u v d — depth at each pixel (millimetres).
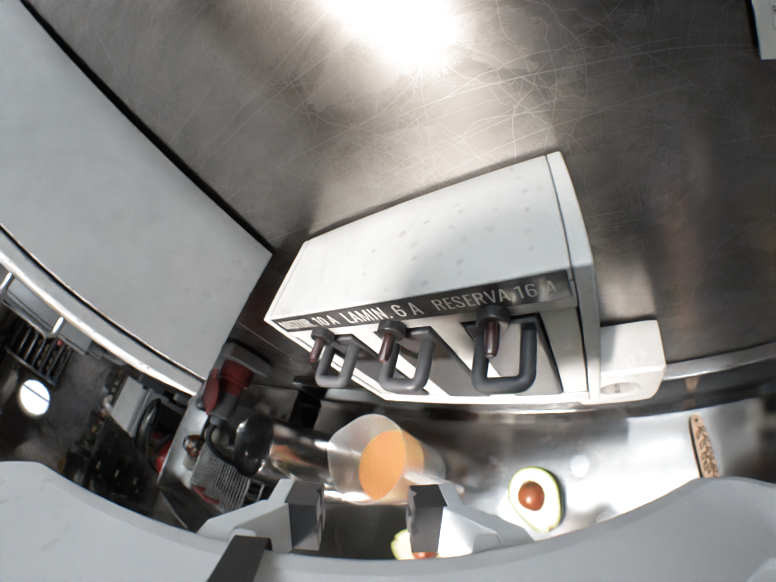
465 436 440
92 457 1952
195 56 128
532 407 371
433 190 173
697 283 152
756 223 95
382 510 430
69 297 131
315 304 169
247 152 182
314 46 118
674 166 105
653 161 109
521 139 131
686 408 251
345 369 176
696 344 202
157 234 185
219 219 228
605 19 71
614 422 313
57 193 126
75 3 84
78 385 2385
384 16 100
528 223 111
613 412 316
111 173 158
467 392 207
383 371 158
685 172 104
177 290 193
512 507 312
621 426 304
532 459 356
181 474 944
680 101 80
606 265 174
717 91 65
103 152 152
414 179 170
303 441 463
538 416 383
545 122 119
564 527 270
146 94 152
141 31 112
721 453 185
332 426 611
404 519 401
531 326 120
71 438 2139
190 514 717
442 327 144
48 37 96
